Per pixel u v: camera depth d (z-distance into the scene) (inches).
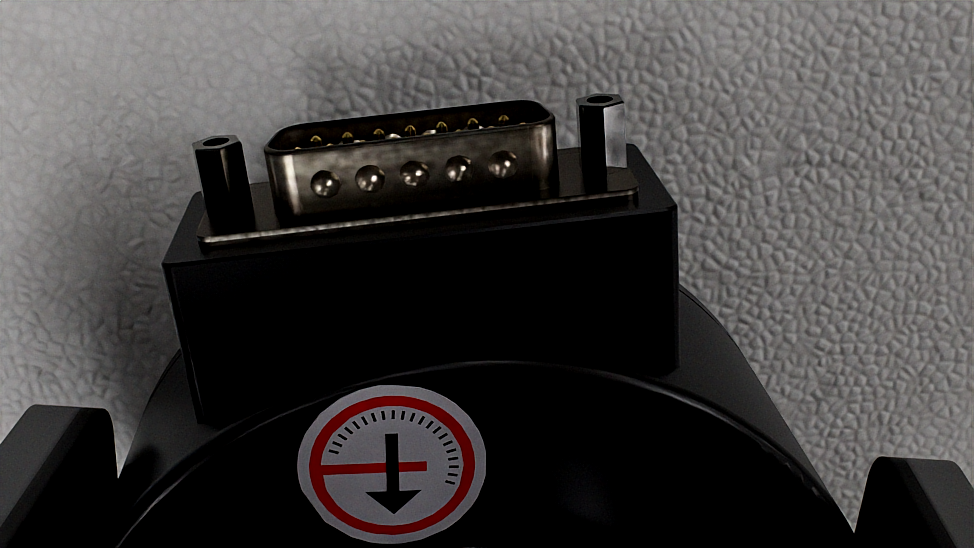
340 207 3.70
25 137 4.50
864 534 4.47
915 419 5.38
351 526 3.75
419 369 3.54
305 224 3.64
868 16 4.55
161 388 4.64
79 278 4.76
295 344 3.68
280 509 3.71
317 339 3.68
